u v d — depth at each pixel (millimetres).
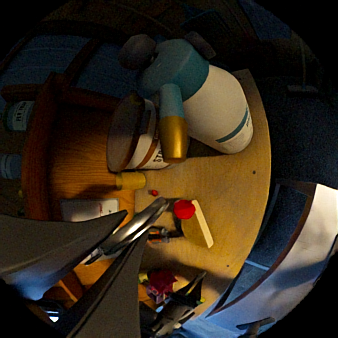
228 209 222
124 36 399
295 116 383
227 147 173
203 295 199
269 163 156
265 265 407
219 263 206
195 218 260
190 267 272
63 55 260
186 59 53
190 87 75
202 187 283
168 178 382
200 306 183
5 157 87
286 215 463
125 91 662
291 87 277
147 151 237
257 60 377
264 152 165
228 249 200
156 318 86
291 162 477
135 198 552
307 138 316
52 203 292
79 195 378
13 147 152
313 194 75
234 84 82
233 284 354
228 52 454
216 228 238
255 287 113
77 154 368
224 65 410
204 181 279
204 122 112
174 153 59
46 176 270
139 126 188
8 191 132
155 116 221
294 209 409
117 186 460
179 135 60
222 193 239
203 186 281
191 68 60
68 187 346
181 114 64
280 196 545
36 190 175
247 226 179
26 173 122
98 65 474
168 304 132
